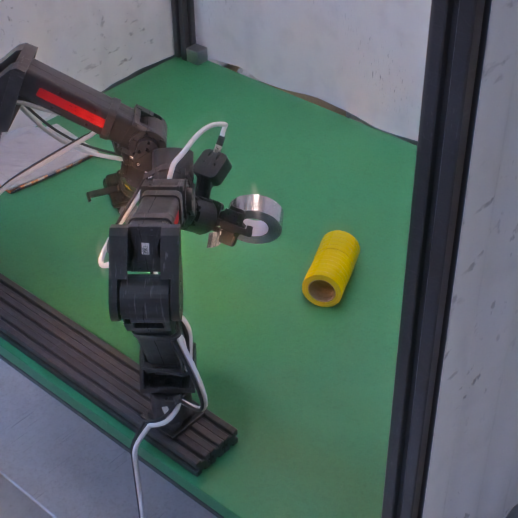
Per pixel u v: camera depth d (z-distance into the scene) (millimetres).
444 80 837
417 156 884
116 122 1618
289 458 1517
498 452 1258
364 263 1882
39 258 1911
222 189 2082
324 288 1807
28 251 1928
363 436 1548
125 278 1223
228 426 1529
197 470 1486
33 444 2221
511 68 827
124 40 2419
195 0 2491
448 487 1196
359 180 2100
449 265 938
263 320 1762
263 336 1730
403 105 2187
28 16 2171
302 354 1693
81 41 2308
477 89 838
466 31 789
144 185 1423
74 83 1608
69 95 1586
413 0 2036
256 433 1557
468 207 880
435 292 950
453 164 861
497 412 1204
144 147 1634
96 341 1682
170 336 1302
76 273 1873
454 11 798
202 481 1485
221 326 1752
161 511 2073
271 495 1463
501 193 944
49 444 2220
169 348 1372
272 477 1489
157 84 2440
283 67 2377
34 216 2018
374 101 2234
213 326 1752
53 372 1658
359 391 1624
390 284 1833
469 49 795
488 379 1109
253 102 2364
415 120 2190
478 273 955
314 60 2323
